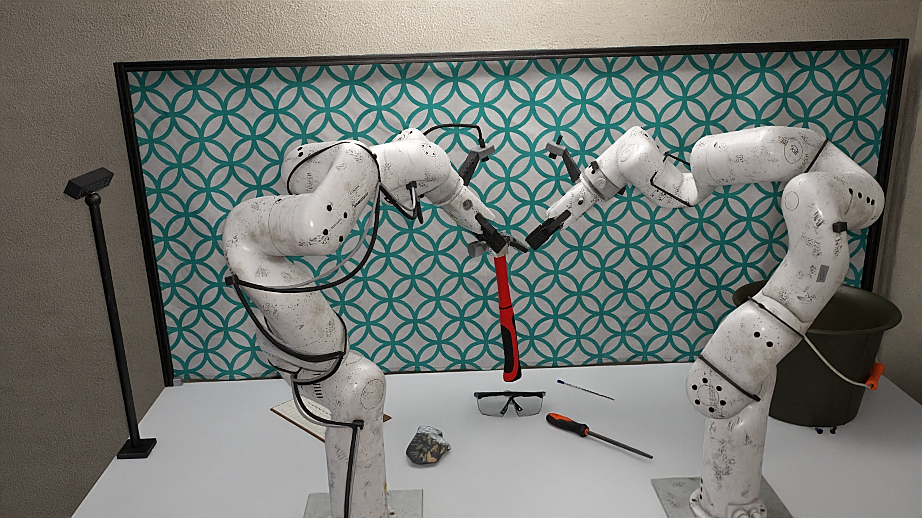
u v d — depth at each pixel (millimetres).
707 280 1838
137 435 1549
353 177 1052
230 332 1832
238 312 1823
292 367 1223
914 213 1735
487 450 1530
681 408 1671
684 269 1825
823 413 1559
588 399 1722
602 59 1672
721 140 1205
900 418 1605
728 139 1194
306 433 1613
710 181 1239
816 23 1697
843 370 1515
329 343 1108
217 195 1735
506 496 1381
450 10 1669
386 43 1687
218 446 1573
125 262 1825
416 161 1247
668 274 1829
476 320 1842
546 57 1636
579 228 1783
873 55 1694
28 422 1947
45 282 1835
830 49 1652
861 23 1699
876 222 1775
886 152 1725
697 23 1690
